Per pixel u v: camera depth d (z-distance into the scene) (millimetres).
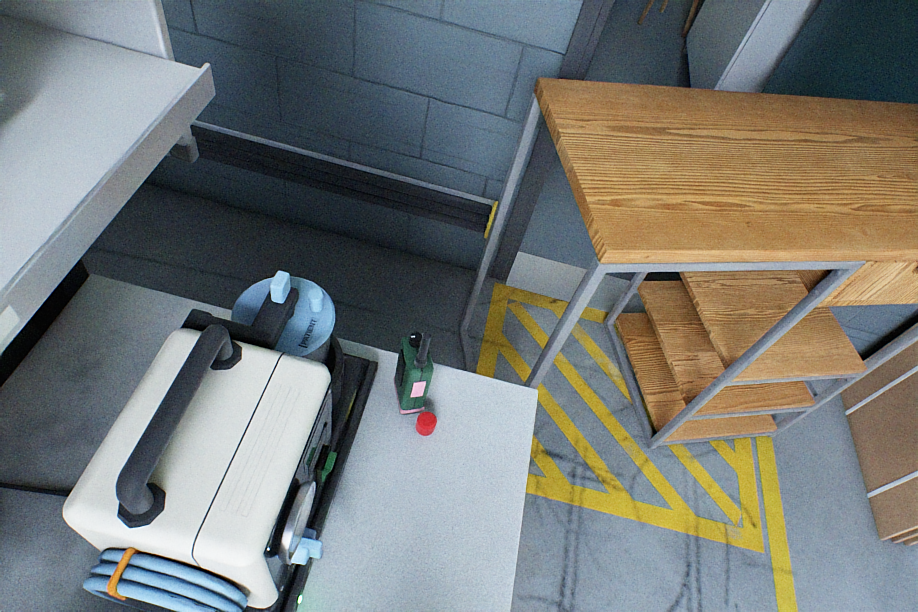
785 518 1839
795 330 1667
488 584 719
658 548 1709
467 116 1703
